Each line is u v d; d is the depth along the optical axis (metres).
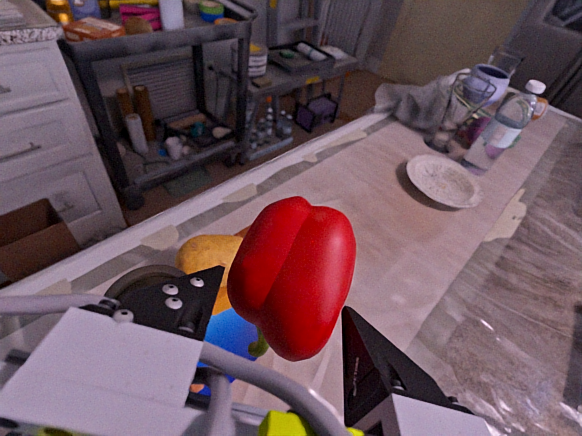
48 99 0.950
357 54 3.177
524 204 0.658
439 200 0.580
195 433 0.080
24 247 0.980
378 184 0.621
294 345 0.148
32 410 0.071
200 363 0.350
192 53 1.730
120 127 1.786
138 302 0.110
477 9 2.524
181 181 1.802
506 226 0.600
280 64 1.918
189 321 0.116
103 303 0.102
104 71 1.588
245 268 0.157
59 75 0.932
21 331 0.343
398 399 0.112
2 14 0.782
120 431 0.074
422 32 2.883
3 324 0.345
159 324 0.103
